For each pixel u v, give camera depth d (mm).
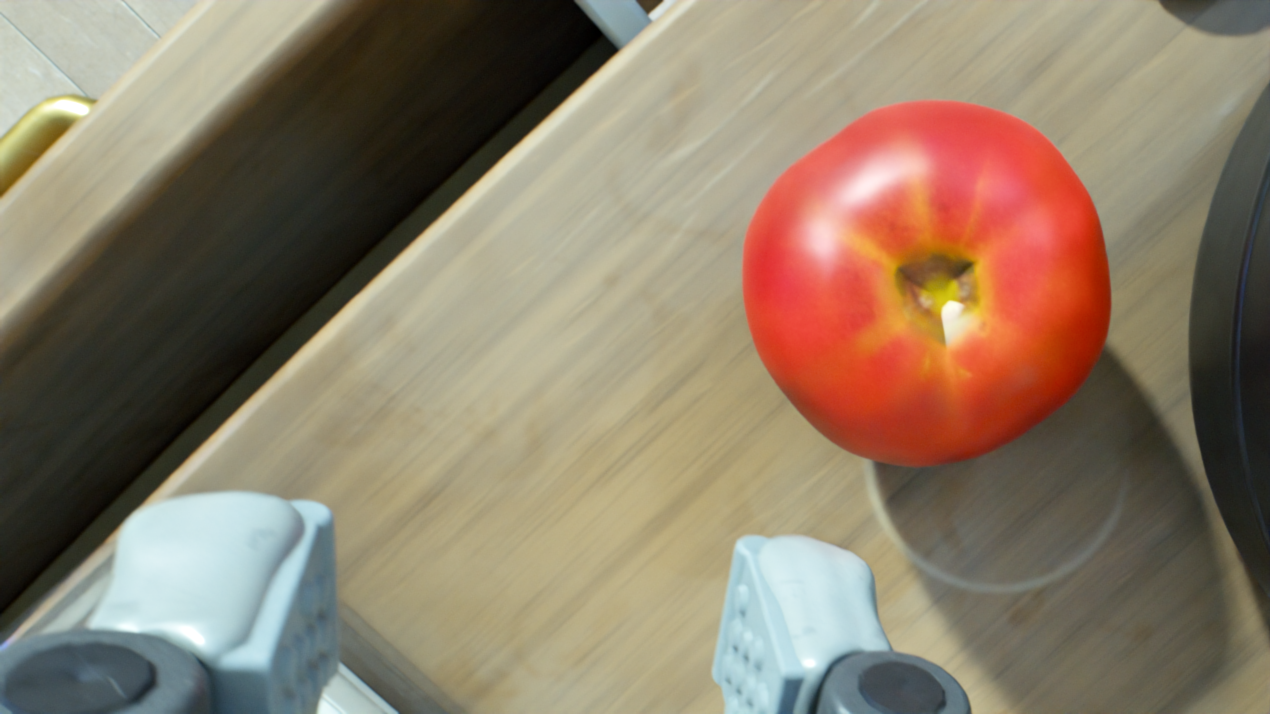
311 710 84
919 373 169
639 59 194
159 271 214
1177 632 252
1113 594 246
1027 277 168
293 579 77
